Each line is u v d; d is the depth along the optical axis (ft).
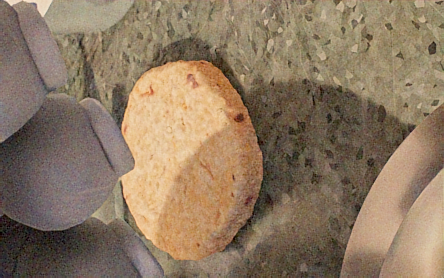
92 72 1.073
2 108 0.183
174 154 0.886
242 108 0.837
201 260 0.924
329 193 0.762
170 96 0.885
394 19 0.686
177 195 0.886
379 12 0.698
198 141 0.851
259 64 0.822
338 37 0.737
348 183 0.743
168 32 0.936
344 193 0.748
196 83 0.842
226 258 0.888
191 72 0.853
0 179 0.216
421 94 0.671
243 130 0.820
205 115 0.838
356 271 0.345
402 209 0.324
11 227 0.259
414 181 0.318
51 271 0.235
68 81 1.126
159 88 0.897
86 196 0.219
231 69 0.856
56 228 0.226
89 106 0.227
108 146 0.223
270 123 0.816
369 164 0.722
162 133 0.900
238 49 0.844
